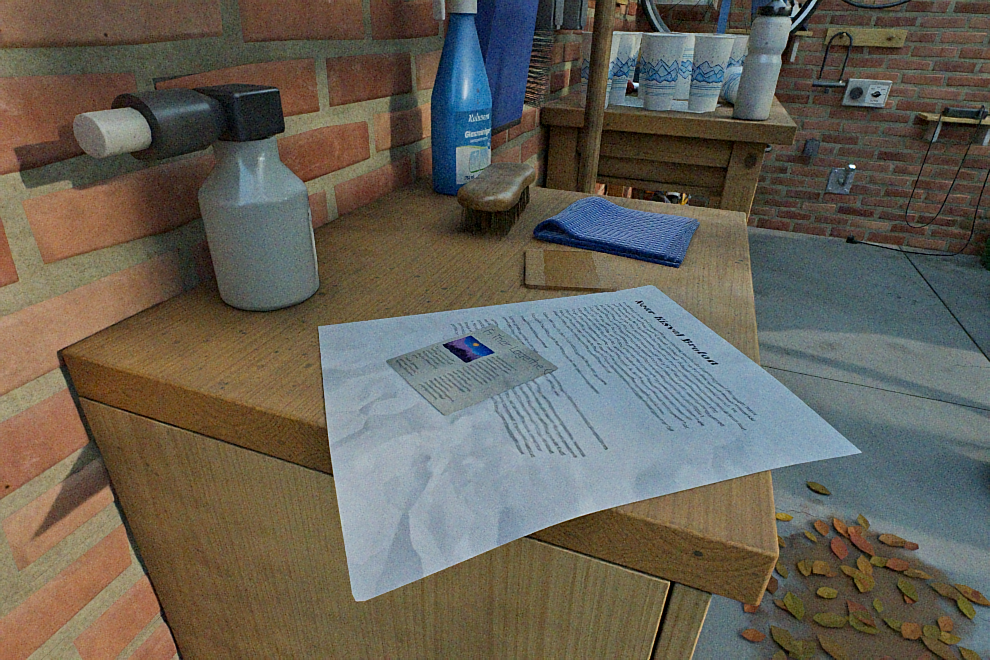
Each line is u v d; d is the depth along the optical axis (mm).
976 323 2382
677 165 1386
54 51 340
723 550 250
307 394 333
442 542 255
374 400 328
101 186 380
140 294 422
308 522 355
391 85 693
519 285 480
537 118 1313
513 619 326
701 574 260
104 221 386
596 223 613
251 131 375
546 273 496
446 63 660
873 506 1438
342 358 368
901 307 2501
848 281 2747
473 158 710
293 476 339
